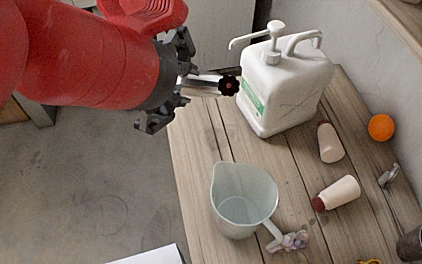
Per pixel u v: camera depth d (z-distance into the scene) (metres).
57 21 0.146
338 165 0.703
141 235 1.329
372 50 0.739
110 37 0.181
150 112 0.316
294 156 0.719
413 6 0.424
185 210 0.639
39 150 1.581
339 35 0.884
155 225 1.359
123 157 1.568
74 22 0.151
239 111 0.797
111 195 1.441
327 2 0.900
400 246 0.555
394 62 0.661
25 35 0.101
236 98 0.790
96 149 1.593
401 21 0.389
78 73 0.158
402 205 0.636
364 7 0.722
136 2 0.227
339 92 0.843
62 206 1.394
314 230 0.612
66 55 0.148
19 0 0.137
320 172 0.693
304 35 0.584
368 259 0.566
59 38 0.146
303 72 0.594
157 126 0.340
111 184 1.475
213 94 0.526
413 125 0.634
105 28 0.179
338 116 0.791
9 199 1.395
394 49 0.649
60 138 1.631
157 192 1.457
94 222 1.355
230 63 1.587
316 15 0.994
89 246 1.285
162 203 1.424
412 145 0.648
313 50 0.633
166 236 1.330
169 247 0.698
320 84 0.637
